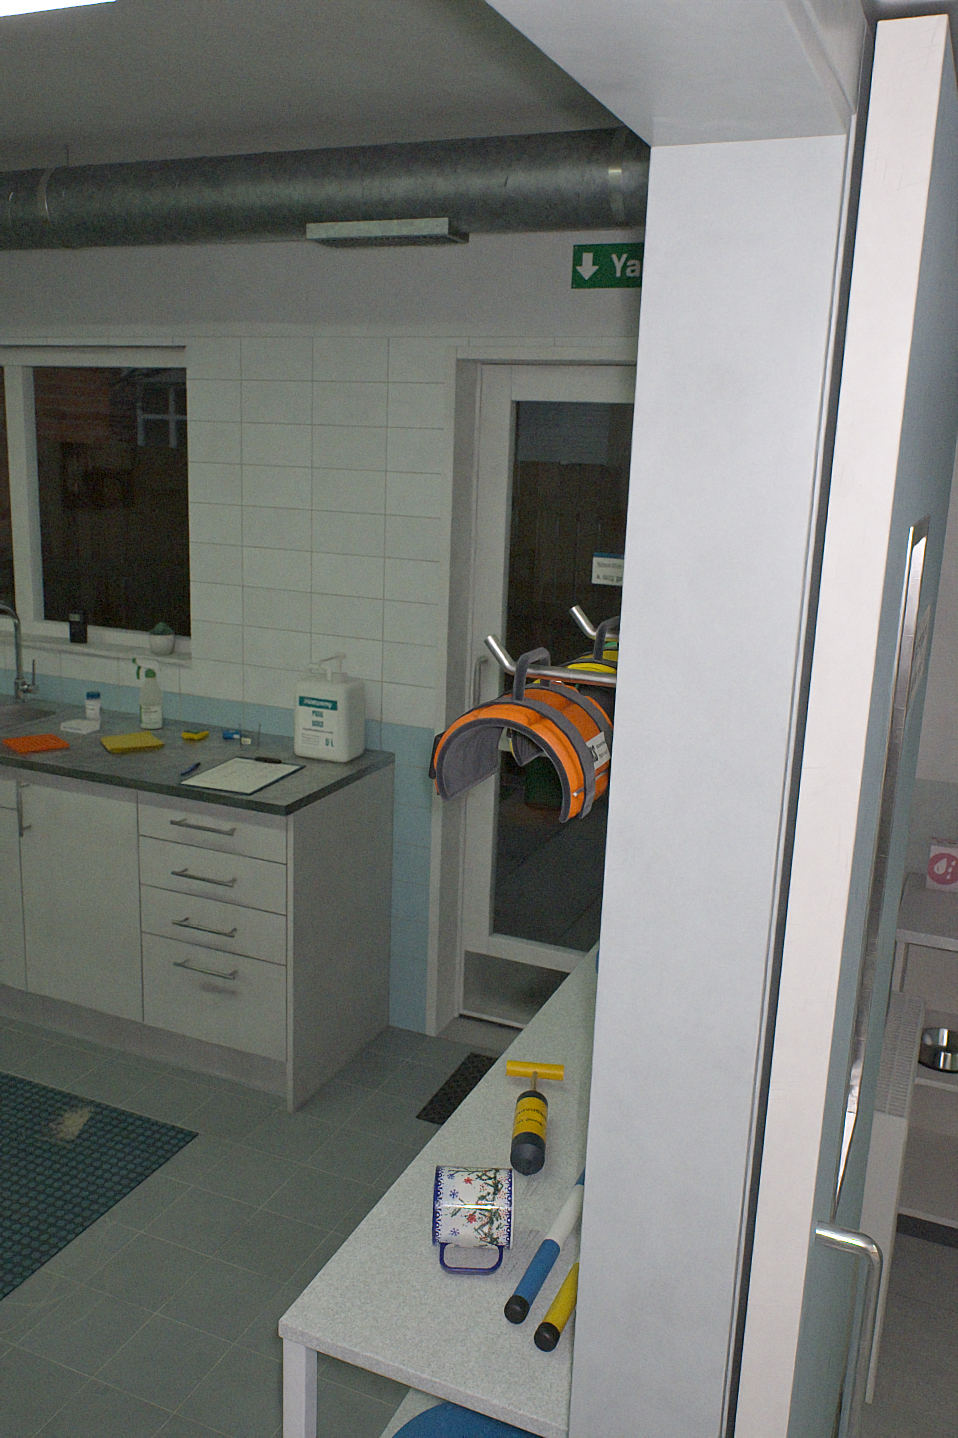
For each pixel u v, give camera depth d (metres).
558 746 1.140
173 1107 3.326
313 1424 1.403
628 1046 0.939
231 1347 2.463
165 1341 2.473
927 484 1.138
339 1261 1.461
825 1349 1.388
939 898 2.896
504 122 2.499
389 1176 3.051
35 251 3.813
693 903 0.894
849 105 0.741
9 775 3.503
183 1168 3.053
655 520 0.850
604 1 0.540
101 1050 3.616
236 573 3.739
